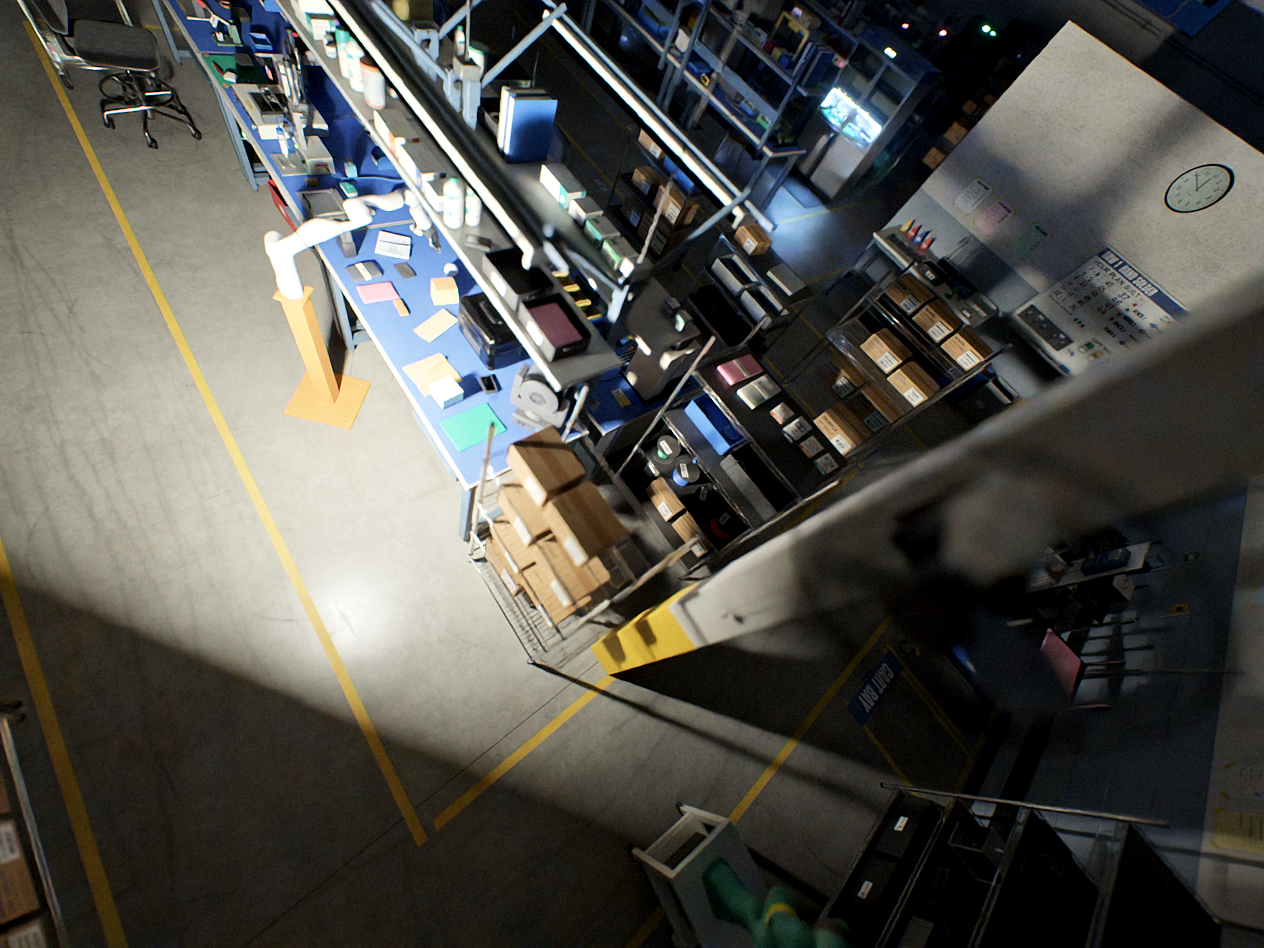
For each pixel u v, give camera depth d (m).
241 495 2.718
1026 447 0.756
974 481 0.828
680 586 3.312
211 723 2.212
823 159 6.981
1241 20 7.977
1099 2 8.997
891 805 2.866
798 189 7.077
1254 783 2.223
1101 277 4.425
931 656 3.699
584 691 2.786
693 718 2.907
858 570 0.721
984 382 5.493
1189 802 2.326
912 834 2.624
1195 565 0.431
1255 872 1.955
